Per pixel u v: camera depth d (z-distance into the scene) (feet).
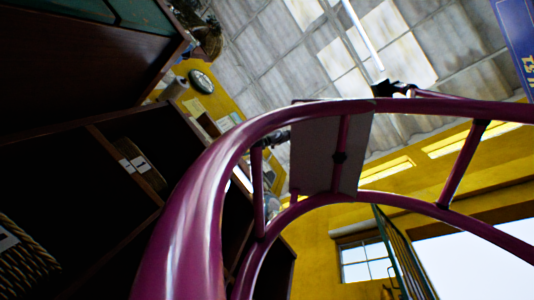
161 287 0.260
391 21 11.198
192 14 4.216
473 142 1.603
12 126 1.368
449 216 1.856
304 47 13.493
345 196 2.174
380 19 11.433
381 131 12.969
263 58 14.685
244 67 14.953
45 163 1.593
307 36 13.057
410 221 7.799
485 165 7.834
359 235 8.802
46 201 1.836
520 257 1.519
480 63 10.050
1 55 0.931
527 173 6.445
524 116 1.345
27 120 1.410
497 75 10.134
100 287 1.846
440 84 11.611
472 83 10.630
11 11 0.811
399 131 11.972
